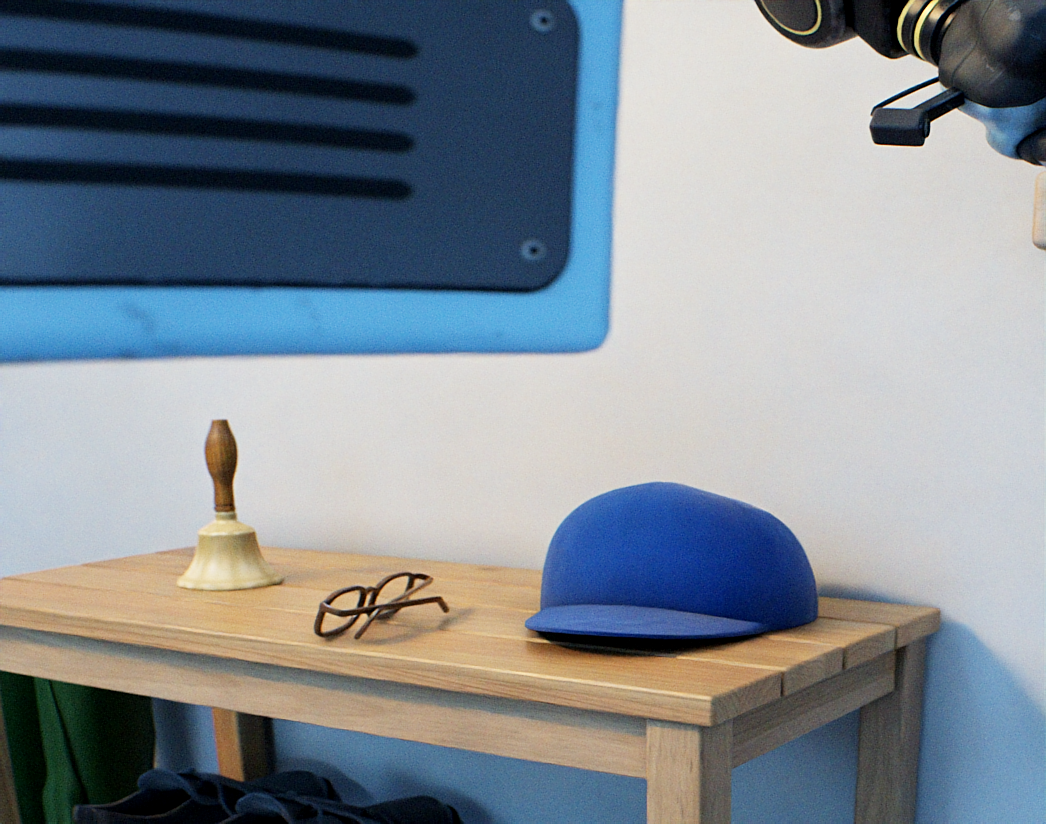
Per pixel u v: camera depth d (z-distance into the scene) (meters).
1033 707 1.108
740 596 0.957
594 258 0.216
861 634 0.984
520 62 0.194
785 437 1.120
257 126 0.168
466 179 0.194
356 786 1.396
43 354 0.160
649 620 0.915
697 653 0.907
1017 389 1.041
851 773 1.183
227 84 0.163
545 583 0.998
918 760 1.157
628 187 1.106
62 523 1.462
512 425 1.209
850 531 1.122
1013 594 1.088
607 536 0.948
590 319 0.219
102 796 1.352
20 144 0.147
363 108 0.178
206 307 0.172
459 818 1.281
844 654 0.951
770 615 0.978
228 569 1.091
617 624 0.898
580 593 0.960
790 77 1.031
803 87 1.030
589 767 0.860
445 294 0.199
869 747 1.112
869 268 1.055
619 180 1.107
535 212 0.204
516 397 1.200
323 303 0.185
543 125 0.200
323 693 0.925
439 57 0.184
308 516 1.323
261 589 1.094
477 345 0.207
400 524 1.283
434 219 0.192
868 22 0.724
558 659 0.877
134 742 1.380
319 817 1.142
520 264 0.205
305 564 1.222
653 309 1.129
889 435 1.088
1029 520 1.067
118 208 0.158
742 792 1.228
